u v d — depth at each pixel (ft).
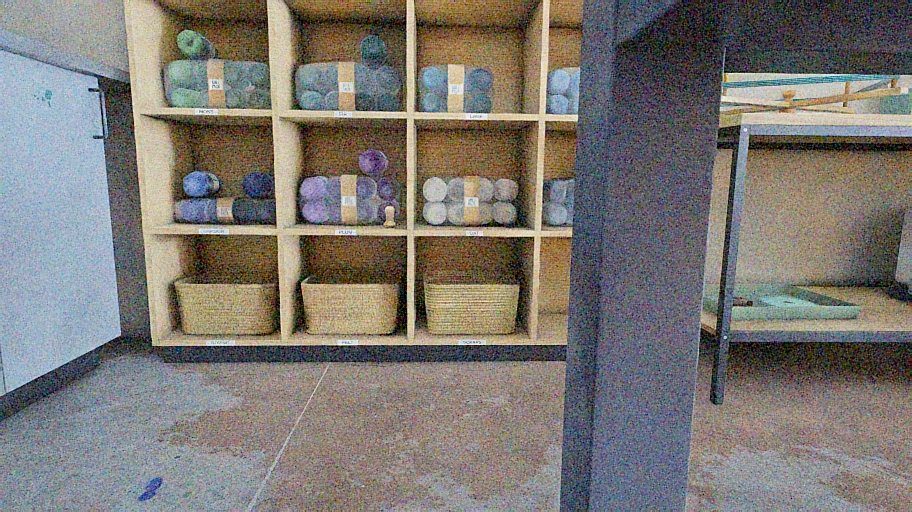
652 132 0.872
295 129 5.404
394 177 5.951
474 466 3.442
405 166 5.936
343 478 3.291
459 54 5.771
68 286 4.365
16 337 3.832
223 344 5.124
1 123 3.693
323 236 6.024
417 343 5.201
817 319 4.789
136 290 5.971
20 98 3.860
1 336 3.701
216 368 5.125
